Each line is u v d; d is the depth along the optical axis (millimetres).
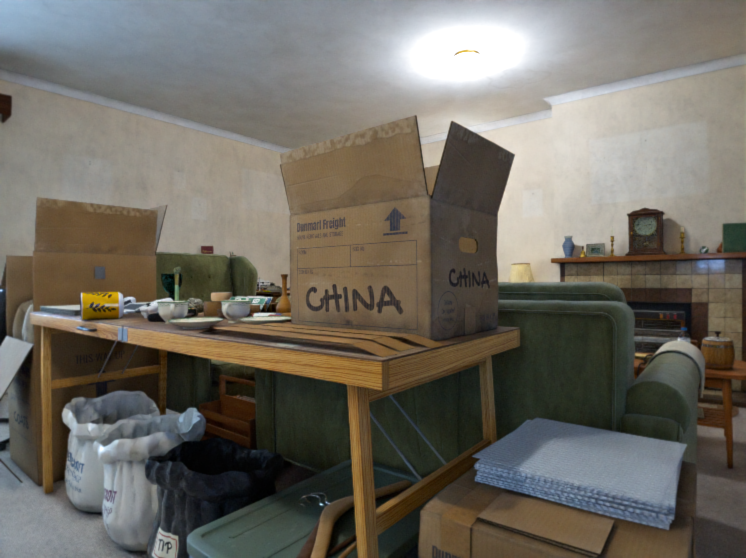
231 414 2189
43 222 1842
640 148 3638
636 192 3662
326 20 2821
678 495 724
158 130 4358
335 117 4555
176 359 2262
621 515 662
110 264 2072
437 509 704
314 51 3215
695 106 3394
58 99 3671
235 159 5056
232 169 5026
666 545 585
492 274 1060
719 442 2287
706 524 1514
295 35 2995
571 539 596
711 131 3334
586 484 692
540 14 2749
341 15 2768
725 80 3269
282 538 997
